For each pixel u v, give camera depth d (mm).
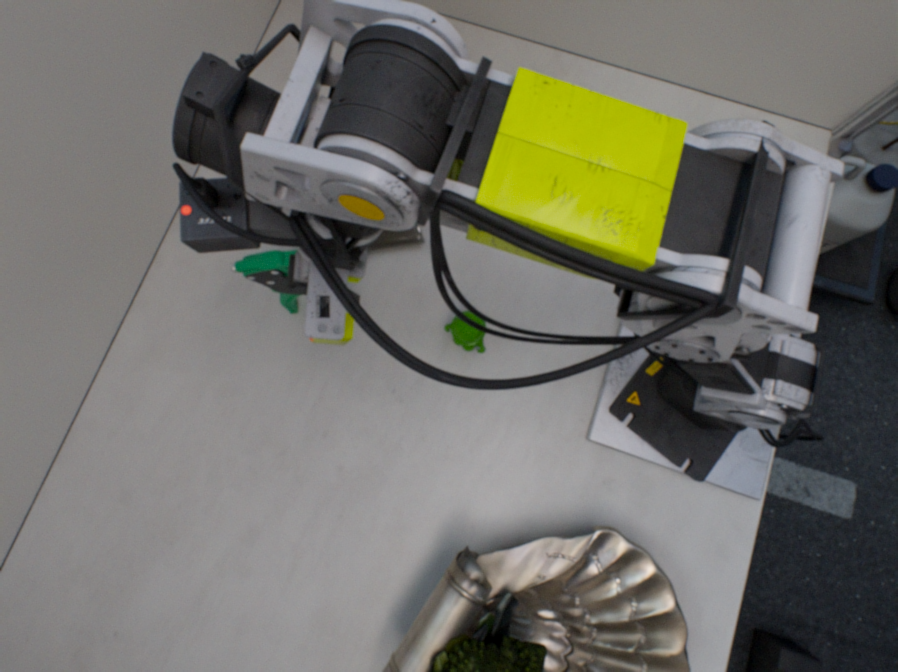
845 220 959
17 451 482
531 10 582
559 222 176
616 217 178
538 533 512
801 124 600
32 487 515
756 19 498
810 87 551
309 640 495
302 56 199
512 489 521
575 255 168
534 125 182
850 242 1180
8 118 373
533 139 181
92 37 415
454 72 183
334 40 206
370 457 529
